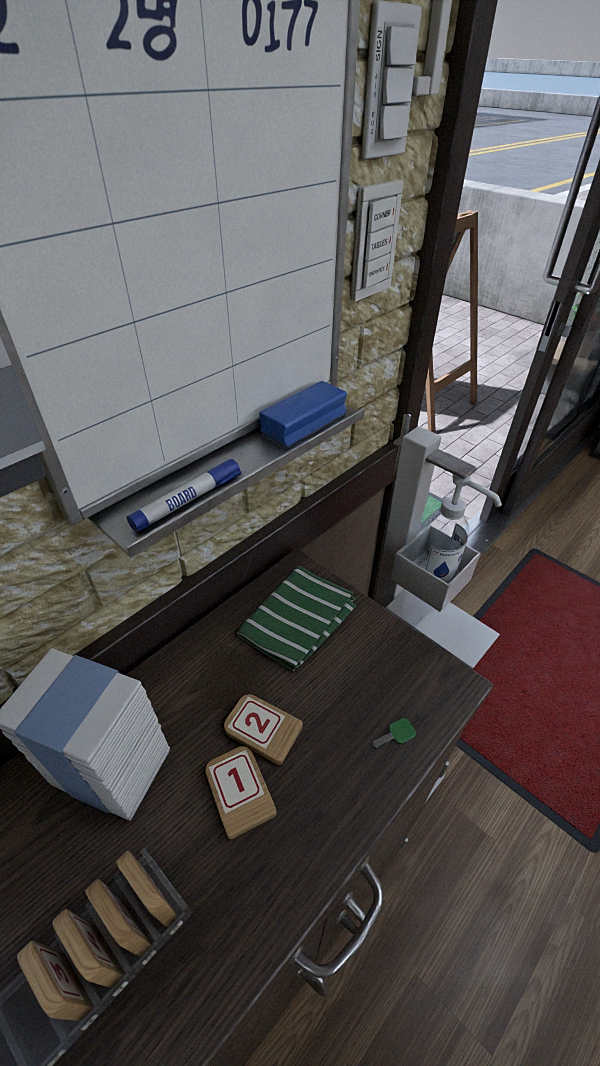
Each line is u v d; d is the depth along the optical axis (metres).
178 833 0.492
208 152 0.395
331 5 0.408
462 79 0.555
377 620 0.680
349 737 0.564
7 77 0.287
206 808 0.509
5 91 0.289
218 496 0.507
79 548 0.510
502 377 3.025
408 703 0.594
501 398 2.842
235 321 0.499
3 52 0.280
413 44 0.486
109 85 0.325
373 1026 1.002
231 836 0.482
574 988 1.046
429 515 2.113
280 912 0.447
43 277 0.353
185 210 0.405
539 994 1.039
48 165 0.323
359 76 0.477
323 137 0.467
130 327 0.420
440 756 0.551
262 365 0.556
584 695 1.531
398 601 0.901
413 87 0.524
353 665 0.630
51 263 0.353
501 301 3.739
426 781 0.668
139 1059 0.378
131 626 0.607
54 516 0.479
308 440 0.576
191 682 0.610
